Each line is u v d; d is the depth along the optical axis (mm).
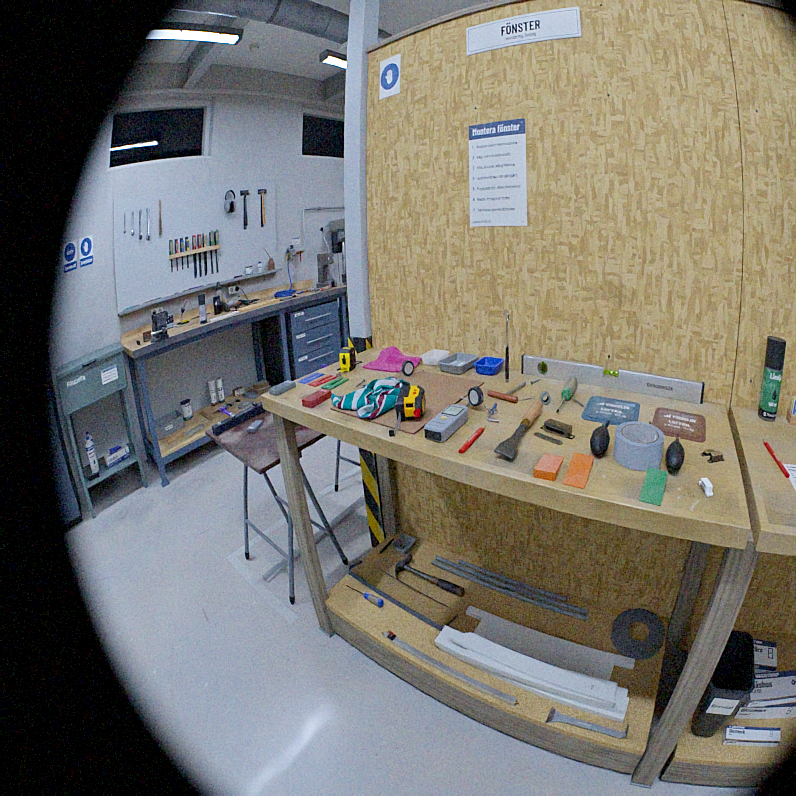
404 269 1481
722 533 566
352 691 1195
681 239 989
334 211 4370
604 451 796
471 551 1639
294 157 3685
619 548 1298
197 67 2046
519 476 752
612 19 897
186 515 1990
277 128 3390
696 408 1001
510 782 906
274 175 3501
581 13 936
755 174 822
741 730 724
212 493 2254
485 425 947
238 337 3425
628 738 859
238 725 938
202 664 1117
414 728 1086
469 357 1401
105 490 2009
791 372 886
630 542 1272
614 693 961
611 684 992
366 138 1432
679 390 1054
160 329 2033
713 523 572
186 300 2820
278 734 962
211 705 967
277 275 3776
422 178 1353
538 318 1267
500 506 1509
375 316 1605
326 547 1927
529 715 985
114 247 2007
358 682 1235
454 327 1429
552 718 964
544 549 1455
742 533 546
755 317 920
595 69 975
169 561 1593
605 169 1050
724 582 604
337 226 4167
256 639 1321
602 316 1163
